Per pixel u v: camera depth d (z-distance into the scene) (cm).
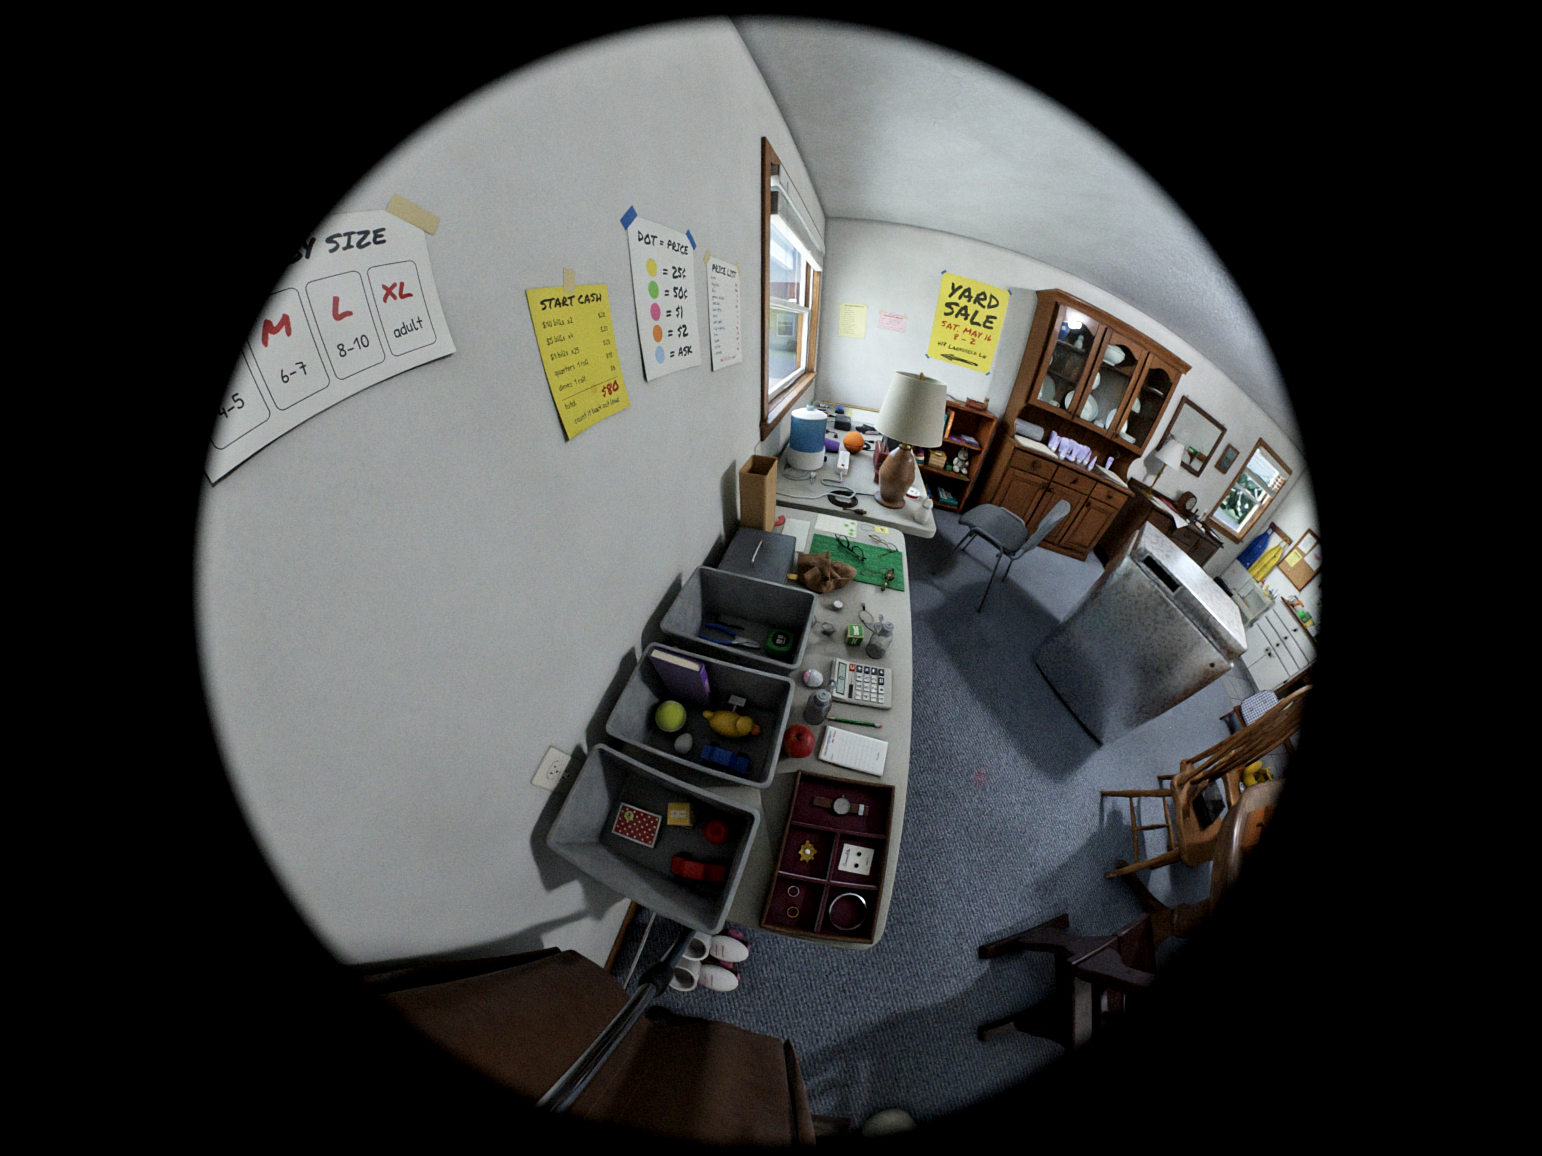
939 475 256.1
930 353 187.1
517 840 30.8
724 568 82.4
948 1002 41.8
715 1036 17.9
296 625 8.0
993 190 53.3
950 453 237.6
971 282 135.6
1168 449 118.6
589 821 41.3
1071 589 185.2
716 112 21.9
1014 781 101.0
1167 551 71.8
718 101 20.0
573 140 11.2
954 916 66.9
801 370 191.1
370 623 14.3
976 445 203.4
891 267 149.7
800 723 61.9
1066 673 118.9
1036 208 51.2
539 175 11.8
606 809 46.0
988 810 94.7
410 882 13.1
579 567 41.5
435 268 10.2
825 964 61.4
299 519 7.7
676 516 67.8
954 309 155.5
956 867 80.9
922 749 118.9
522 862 31.0
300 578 8.2
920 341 183.4
